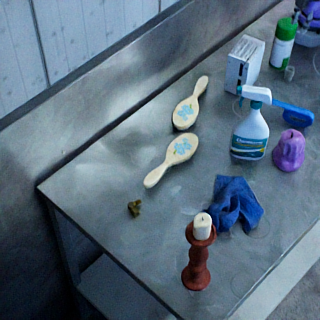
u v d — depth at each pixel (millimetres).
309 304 2407
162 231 1575
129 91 1770
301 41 2025
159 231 1575
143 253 1534
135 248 1543
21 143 1520
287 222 1595
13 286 1917
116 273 2179
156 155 1735
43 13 1314
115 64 1635
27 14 1279
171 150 1702
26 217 1739
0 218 1642
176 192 1654
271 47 2030
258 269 1507
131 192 1653
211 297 1459
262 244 1552
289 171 1691
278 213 1612
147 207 1622
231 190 1587
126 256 1528
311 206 1627
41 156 1620
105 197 1642
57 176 1686
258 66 1878
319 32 1996
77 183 1671
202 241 1301
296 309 2393
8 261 1805
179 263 1517
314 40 2003
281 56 1907
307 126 1808
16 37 1294
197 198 1641
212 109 1850
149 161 1721
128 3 1524
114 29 1541
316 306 2402
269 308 2099
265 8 2148
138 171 1699
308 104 1865
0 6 1211
